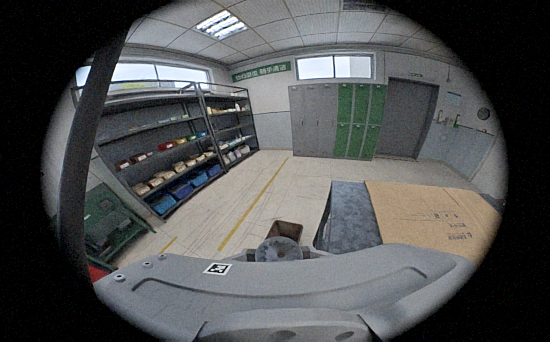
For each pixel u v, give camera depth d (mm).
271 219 1291
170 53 1023
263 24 852
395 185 414
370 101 1605
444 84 949
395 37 711
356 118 1887
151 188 1144
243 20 727
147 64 916
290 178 2018
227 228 1209
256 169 2438
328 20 715
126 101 688
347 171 2034
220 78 2181
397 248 58
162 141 1511
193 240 1059
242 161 2903
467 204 215
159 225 1228
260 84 2361
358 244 250
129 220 1015
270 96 2499
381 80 1529
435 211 252
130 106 889
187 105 1704
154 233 1091
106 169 871
